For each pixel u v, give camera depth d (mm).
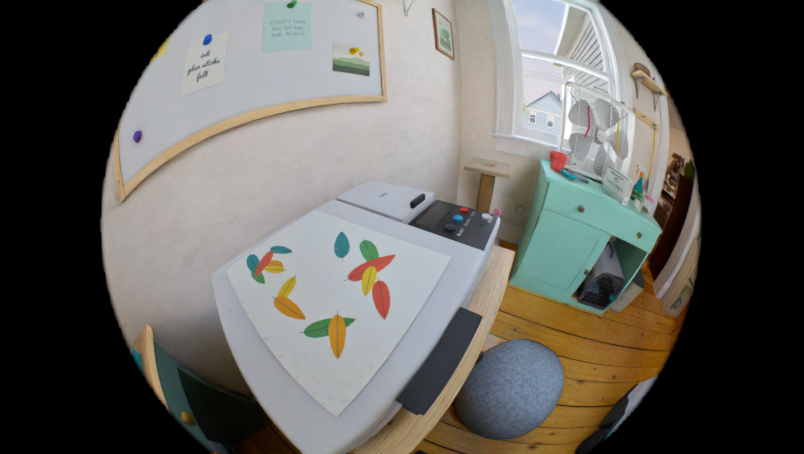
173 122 107
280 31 187
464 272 209
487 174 994
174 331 141
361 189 433
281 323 152
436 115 857
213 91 156
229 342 118
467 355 252
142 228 91
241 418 207
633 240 391
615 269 529
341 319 163
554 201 655
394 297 185
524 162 1040
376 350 137
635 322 391
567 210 627
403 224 301
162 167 120
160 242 140
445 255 234
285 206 407
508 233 1346
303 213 457
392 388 108
